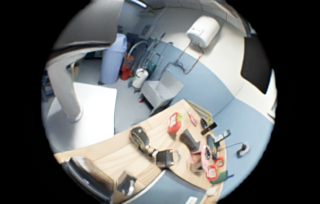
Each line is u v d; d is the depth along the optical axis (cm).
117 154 11.7
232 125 39.1
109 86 122.7
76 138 9.9
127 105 118.8
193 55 98.2
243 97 41.5
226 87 74.3
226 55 59.7
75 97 12.8
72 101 11.0
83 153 5.7
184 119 38.0
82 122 16.0
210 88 93.4
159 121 27.8
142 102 145.2
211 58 79.9
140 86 152.6
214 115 94.0
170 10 79.3
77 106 14.5
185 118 39.3
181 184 8.6
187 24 79.4
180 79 124.6
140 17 142.4
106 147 11.3
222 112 77.9
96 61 150.0
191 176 12.9
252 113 17.6
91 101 24.8
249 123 17.2
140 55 168.2
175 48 114.8
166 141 22.3
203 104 105.5
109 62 94.1
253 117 14.8
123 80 161.9
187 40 95.0
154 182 8.7
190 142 22.4
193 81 110.2
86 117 18.7
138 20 152.8
